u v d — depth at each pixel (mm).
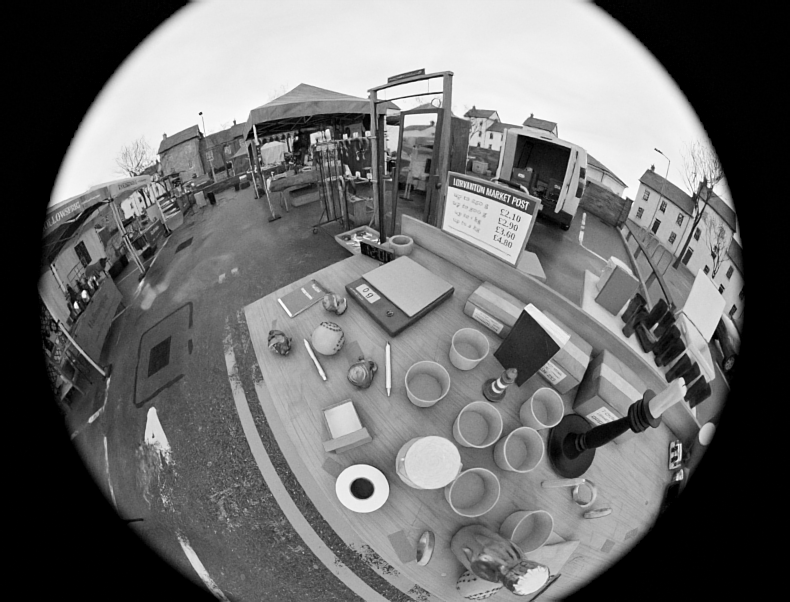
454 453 152
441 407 378
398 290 592
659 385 196
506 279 603
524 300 575
